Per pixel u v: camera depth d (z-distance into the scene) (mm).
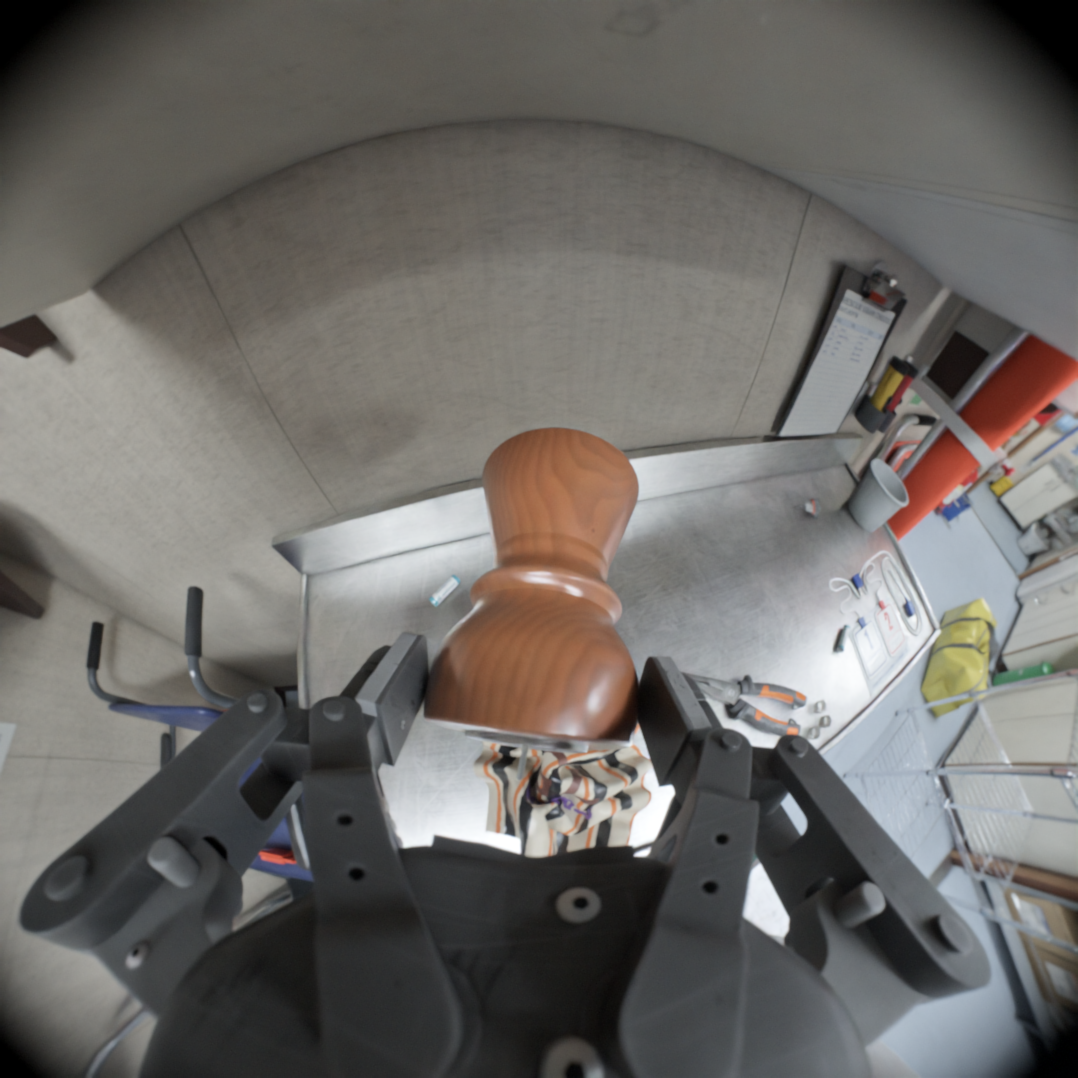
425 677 102
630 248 220
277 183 95
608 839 273
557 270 236
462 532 499
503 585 107
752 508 526
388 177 126
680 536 502
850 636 389
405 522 448
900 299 209
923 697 855
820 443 499
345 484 391
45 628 200
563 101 75
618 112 83
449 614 453
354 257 177
